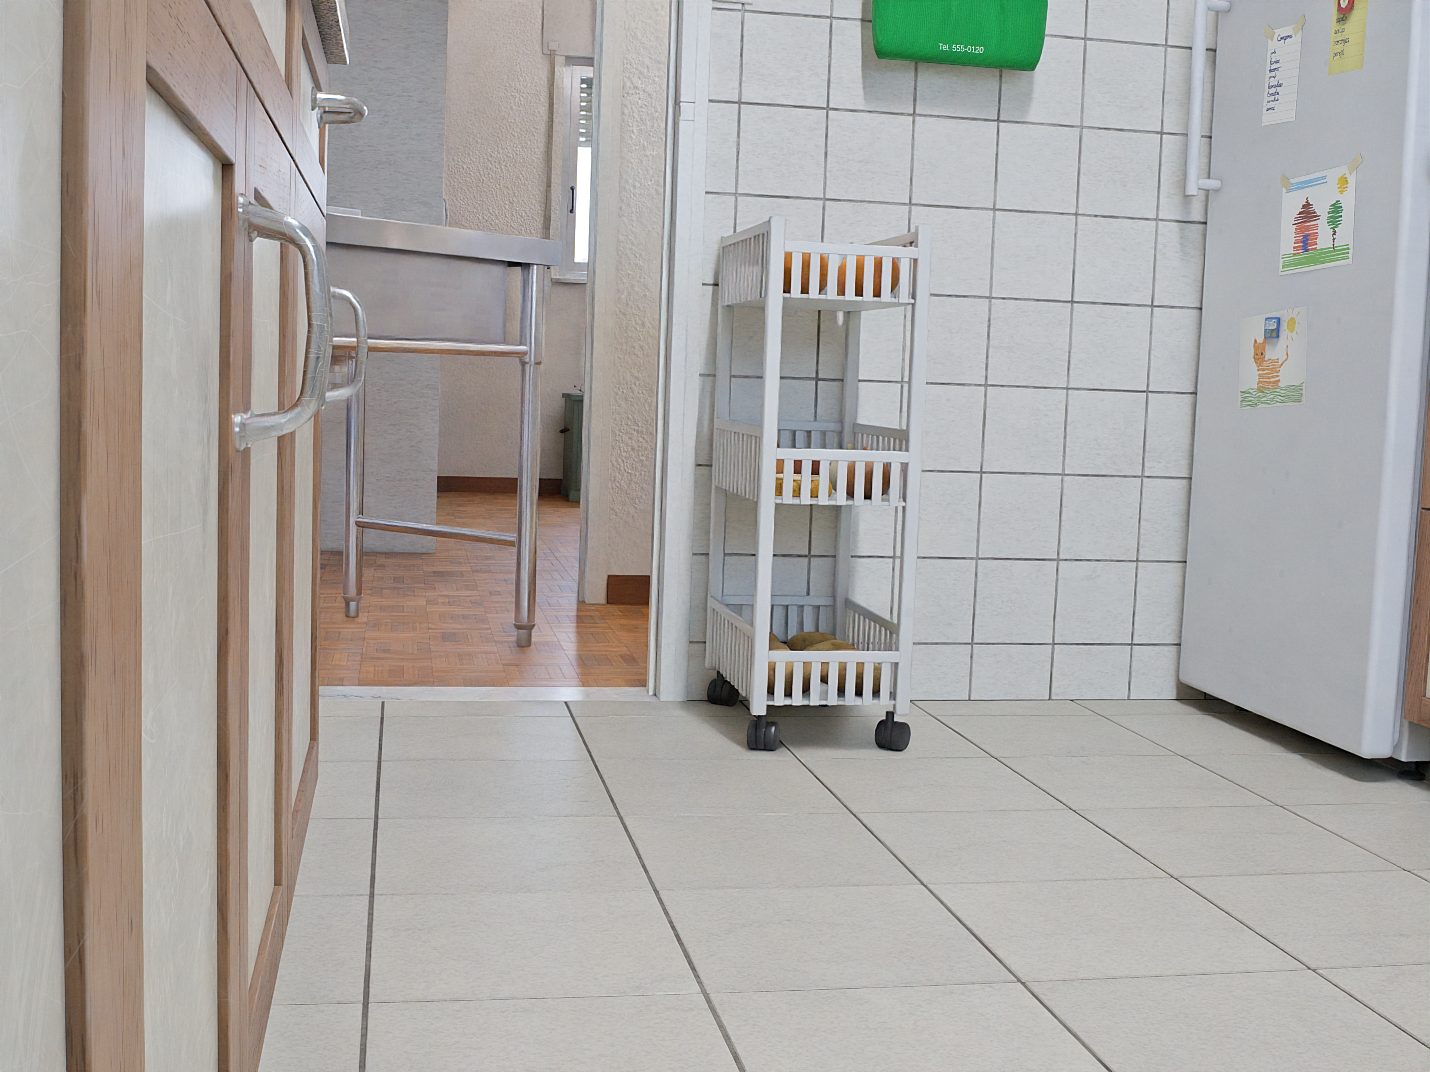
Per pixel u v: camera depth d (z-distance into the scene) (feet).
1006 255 9.354
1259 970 5.235
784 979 5.029
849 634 9.191
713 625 9.048
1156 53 9.389
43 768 1.340
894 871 6.185
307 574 5.438
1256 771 8.017
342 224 9.206
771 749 8.082
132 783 1.765
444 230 9.830
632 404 12.922
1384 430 7.628
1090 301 9.473
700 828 6.682
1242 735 8.857
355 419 11.692
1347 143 7.955
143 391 1.936
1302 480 8.333
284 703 4.118
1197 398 9.470
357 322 5.692
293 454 4.300
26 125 1.233
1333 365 8.063
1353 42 7.902
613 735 8.334
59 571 1.394
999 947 5.380
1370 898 6.018
